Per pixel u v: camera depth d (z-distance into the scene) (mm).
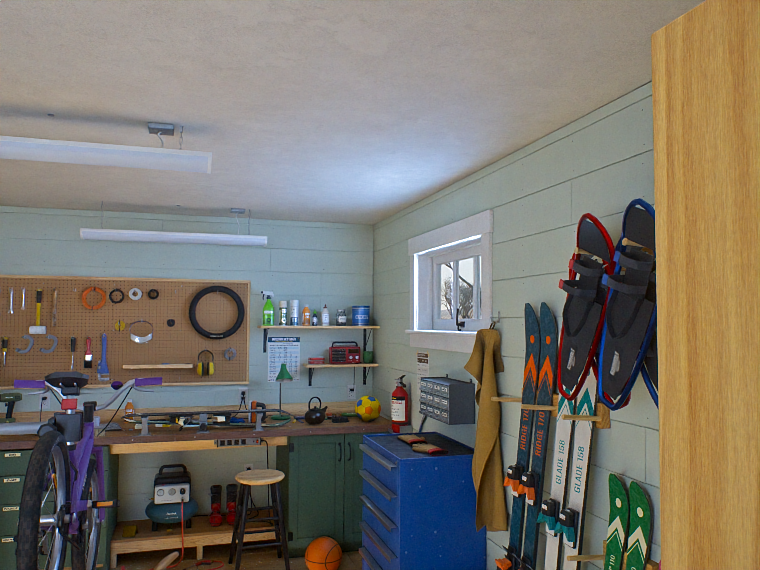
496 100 2295
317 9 1630
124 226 4675
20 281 4428
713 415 330
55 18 1680
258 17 1674
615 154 2269
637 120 2160
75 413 2137
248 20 1691
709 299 334
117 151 2460
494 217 3166
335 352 4941
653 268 1867
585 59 1931
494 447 3000
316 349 5056
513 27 1724
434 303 4205
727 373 322
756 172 308
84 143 2422
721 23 330
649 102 2104
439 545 3087
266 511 4823
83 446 2326
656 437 2040
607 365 1966
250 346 4903
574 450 2348
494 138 2771
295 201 4252
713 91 334
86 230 4151
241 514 4012
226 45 1845
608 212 2301
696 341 342
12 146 2353
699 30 345
